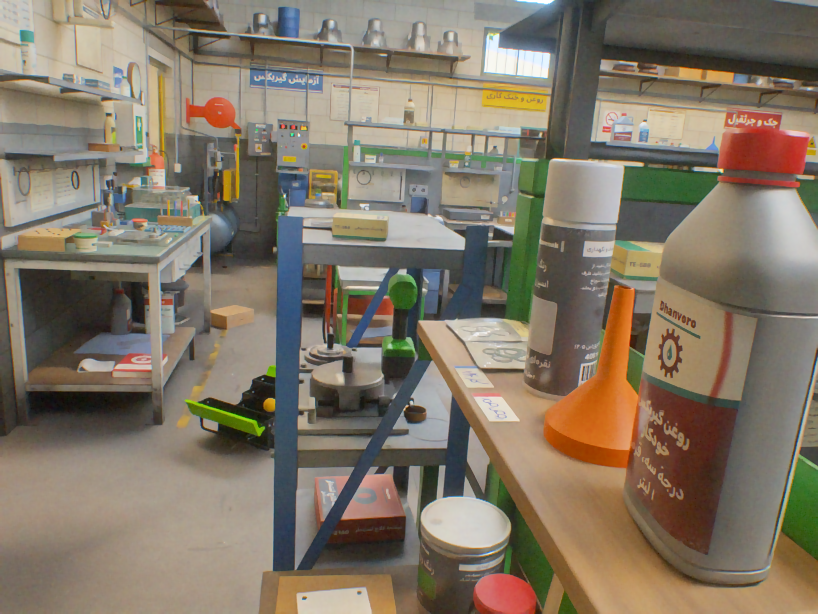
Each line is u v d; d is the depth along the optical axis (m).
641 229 0.942
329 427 1.135
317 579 0.850
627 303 0.463
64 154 3.004
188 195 4.220
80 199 3.841
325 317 4.268
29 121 3.173
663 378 0.353
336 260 0.995
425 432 1.166
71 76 3.203
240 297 5.974
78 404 3.418
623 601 0.314
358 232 1.053
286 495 1.079
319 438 1.112
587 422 0.464
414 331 1.643
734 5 0.798
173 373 3.960
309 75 7.882
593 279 0.546
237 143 7.951
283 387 1.030
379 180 5.802
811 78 1.210
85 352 3.574
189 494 2.639
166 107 6.486
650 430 0.365
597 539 0.365
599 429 0.458
